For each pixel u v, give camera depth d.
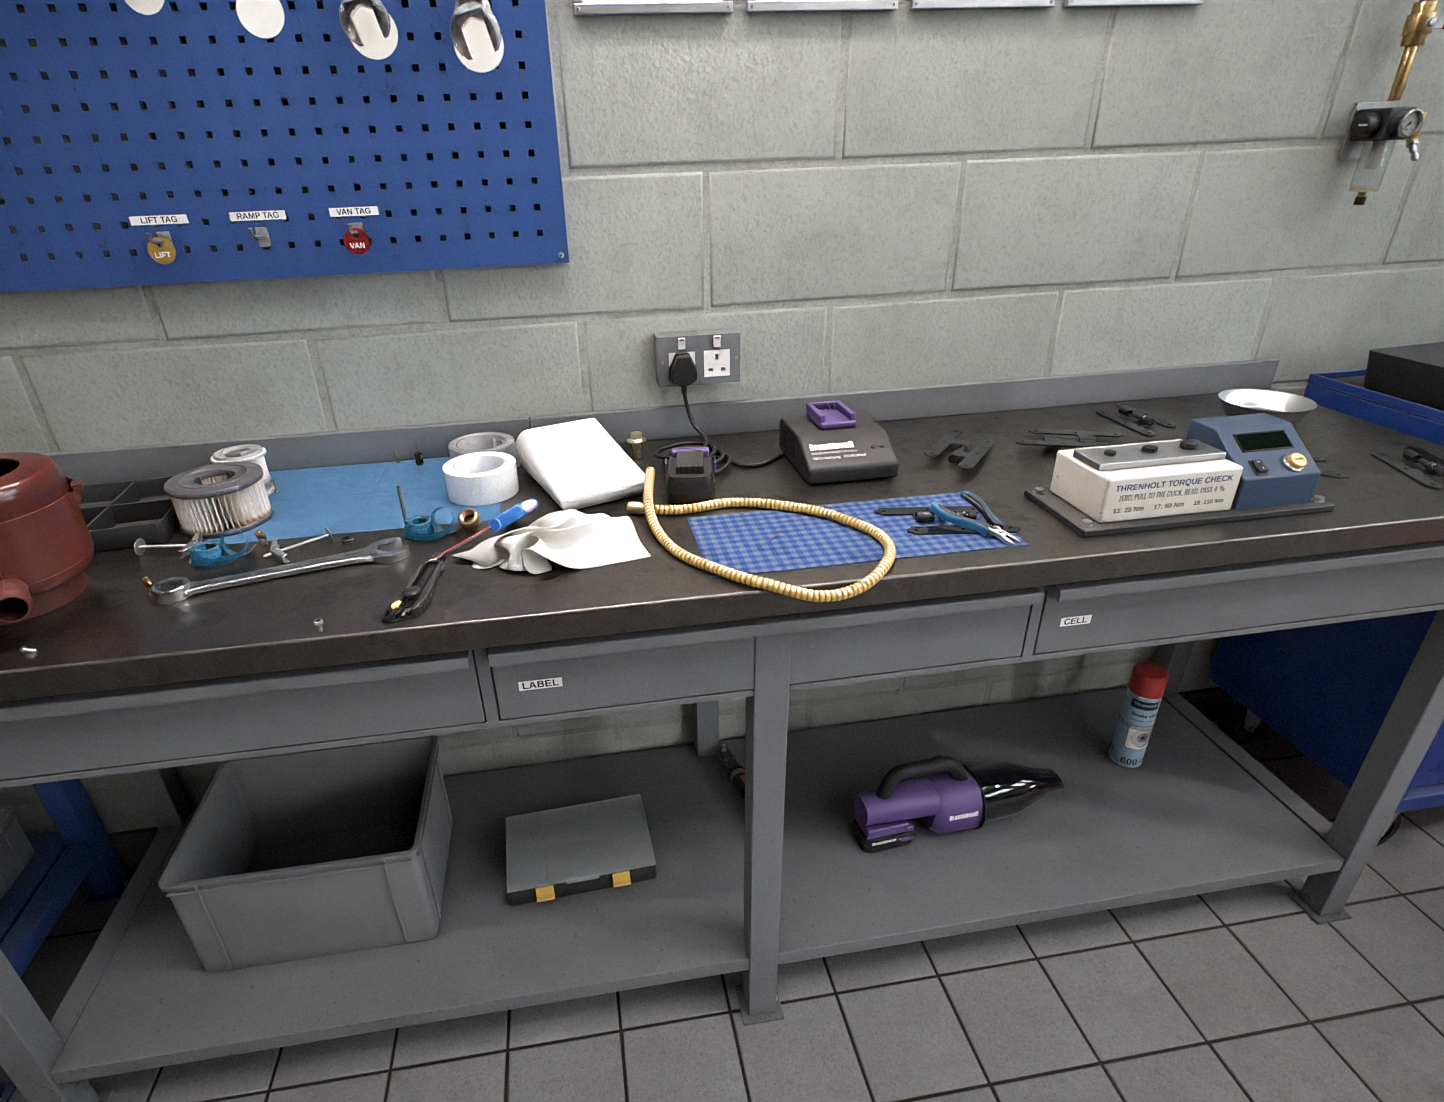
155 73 1.096
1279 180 1.437
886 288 1.417
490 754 1.759
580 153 1.246
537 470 1.230
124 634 0.917
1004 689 1.905
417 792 1.587
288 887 1.276
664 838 1.568
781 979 1.464
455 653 0.956
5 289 1.186
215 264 1.213
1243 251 1.488
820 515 1.130
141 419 1.328
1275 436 1.104
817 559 1.023
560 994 1.297
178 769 1.653
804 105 1.263
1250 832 1.529
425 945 1.374
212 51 1.095
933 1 1.214
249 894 1.270
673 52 1.203
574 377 1.405
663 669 1.027
